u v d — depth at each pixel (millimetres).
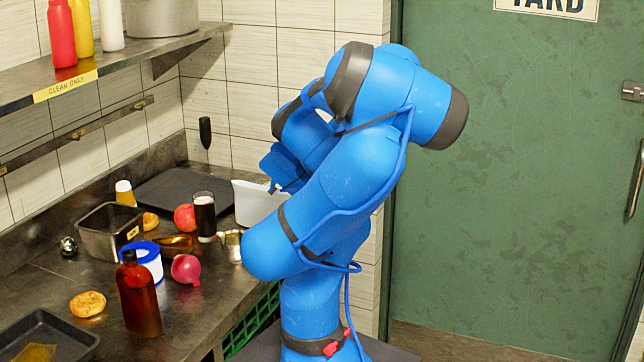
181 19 1646
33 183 1549
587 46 1595
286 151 1372
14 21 1380
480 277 2041
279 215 976
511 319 2057
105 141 1795
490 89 1766
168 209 1804
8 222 1484
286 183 1398
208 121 1976
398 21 1772
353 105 819
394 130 838
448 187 1955
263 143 2050
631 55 1551
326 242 956
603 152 1695
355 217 898
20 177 1501
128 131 1887
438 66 1804
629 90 1574
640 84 1566
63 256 1585
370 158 817
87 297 1385
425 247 2083
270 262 969
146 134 1975
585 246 1835
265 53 1905
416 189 2006
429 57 1804
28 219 1533
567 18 1587
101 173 1803
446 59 1785
